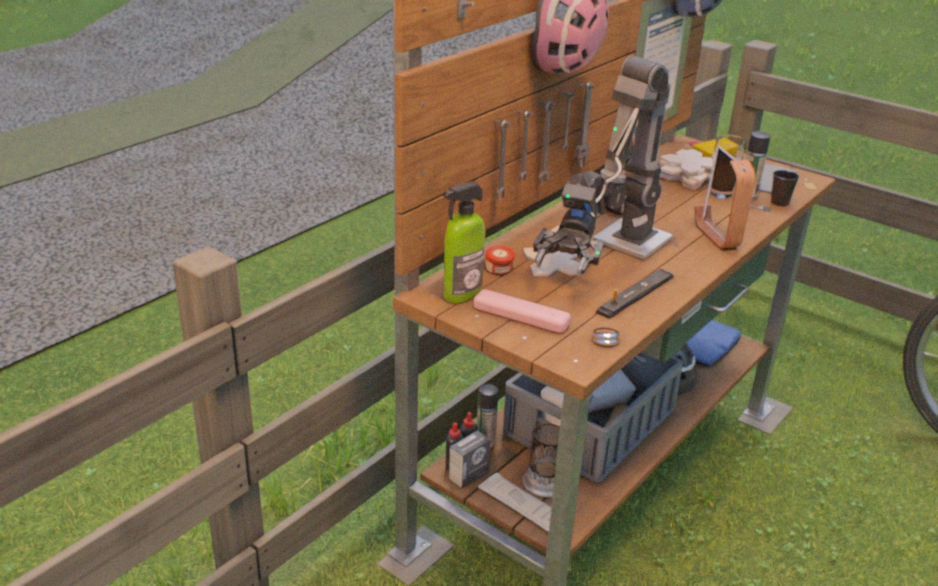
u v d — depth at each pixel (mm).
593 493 2301
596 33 2009
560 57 2021
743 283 2361
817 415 3025
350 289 2110
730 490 2709
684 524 2559
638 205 2200
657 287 2086
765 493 2703
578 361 1833
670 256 2217
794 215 2453
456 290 1980
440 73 1839
